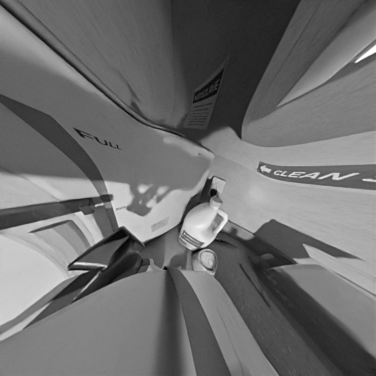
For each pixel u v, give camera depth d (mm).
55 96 64
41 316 51
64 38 319
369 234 245
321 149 238
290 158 254
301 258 297
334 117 184
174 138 163
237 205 411
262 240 325
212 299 51
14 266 92
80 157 72
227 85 331
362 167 228
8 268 91
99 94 71
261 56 287
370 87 156
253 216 353
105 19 353
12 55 60
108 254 77
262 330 216
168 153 173
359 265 263
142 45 404
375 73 145
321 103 161
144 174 147
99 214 99
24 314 50
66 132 67
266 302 245
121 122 78
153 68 430
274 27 281
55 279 116
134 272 57
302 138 225
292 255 305
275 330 227
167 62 469
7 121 62
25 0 302
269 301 253
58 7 317
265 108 156
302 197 258
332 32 117
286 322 246
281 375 202
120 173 98
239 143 348
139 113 417
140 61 400
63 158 70
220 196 464
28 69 61
